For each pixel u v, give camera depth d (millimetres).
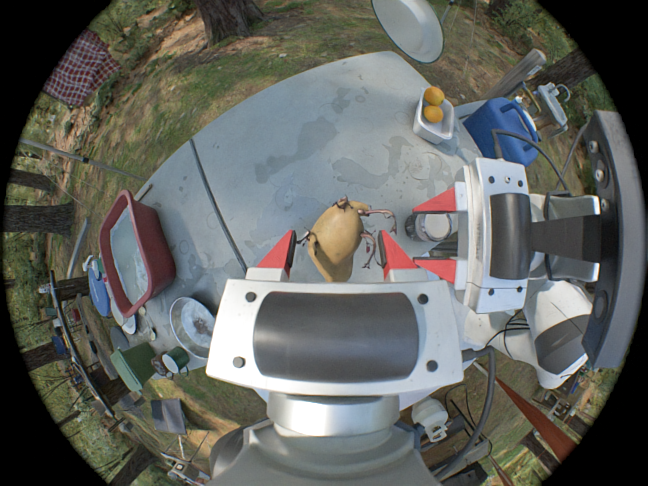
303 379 62
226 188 492
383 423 51
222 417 1275
